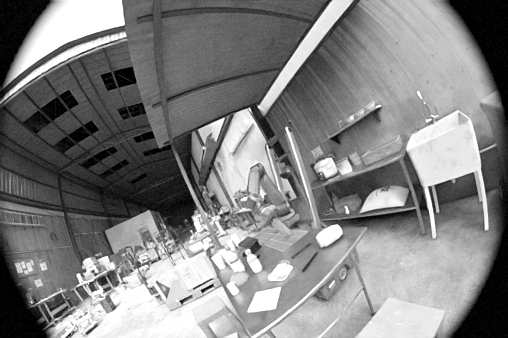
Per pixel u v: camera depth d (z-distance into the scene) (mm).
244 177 5165
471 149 413
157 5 543
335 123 1914
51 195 3824
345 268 1184
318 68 1748
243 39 1335
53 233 3213
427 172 755
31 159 2864
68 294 2478
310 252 747
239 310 529
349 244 611
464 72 429
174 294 2093
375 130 1483
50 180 3976
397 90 1091
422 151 750
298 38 1749
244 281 756
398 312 316
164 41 882
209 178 9910
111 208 10108
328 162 1894
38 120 2473
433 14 392
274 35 1476
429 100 846
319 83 1846
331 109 1877
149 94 1256
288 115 2580
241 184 5630
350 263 1202
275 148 3003
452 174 578
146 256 6822
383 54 1030
